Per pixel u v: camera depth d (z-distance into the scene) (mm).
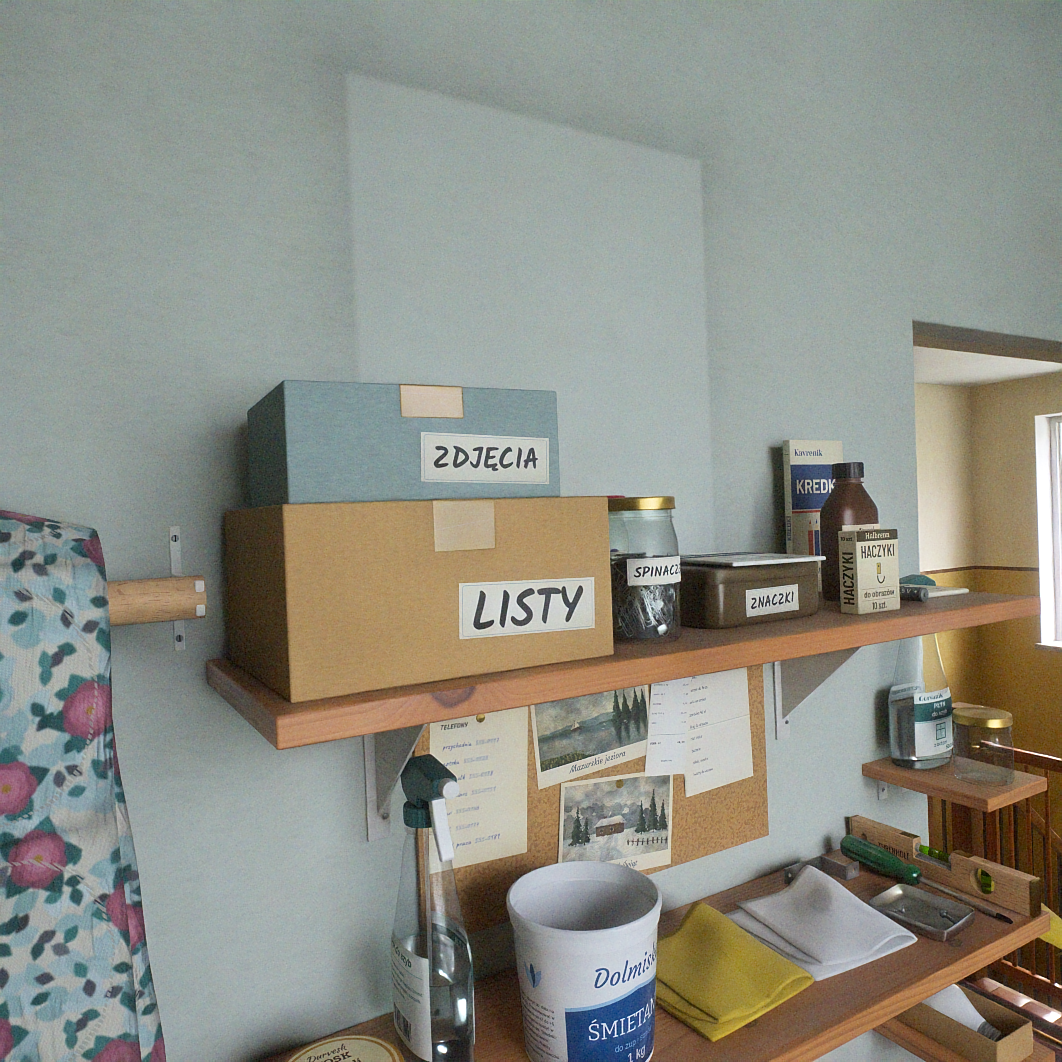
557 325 841
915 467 1145
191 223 661
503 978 788
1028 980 2967
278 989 692
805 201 1033
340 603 503
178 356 655
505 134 811
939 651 5334
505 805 796
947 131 1189
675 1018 716
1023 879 867
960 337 1279
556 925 738
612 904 736
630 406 889
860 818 1049
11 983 461
